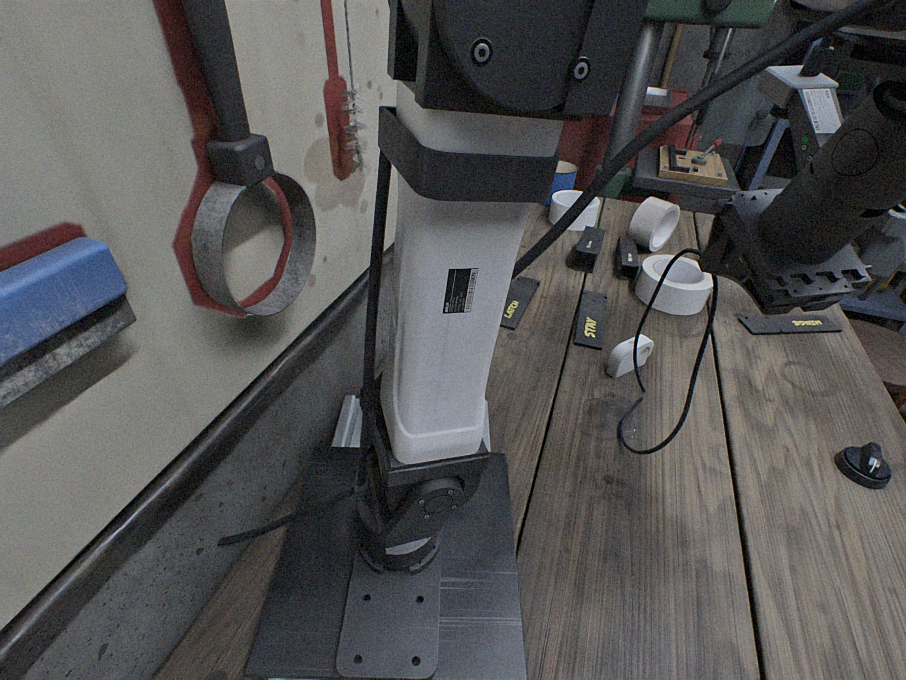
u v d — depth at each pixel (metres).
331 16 0.329
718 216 0.389
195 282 0.270
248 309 0.306
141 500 0.272
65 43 0.181
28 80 0.173
